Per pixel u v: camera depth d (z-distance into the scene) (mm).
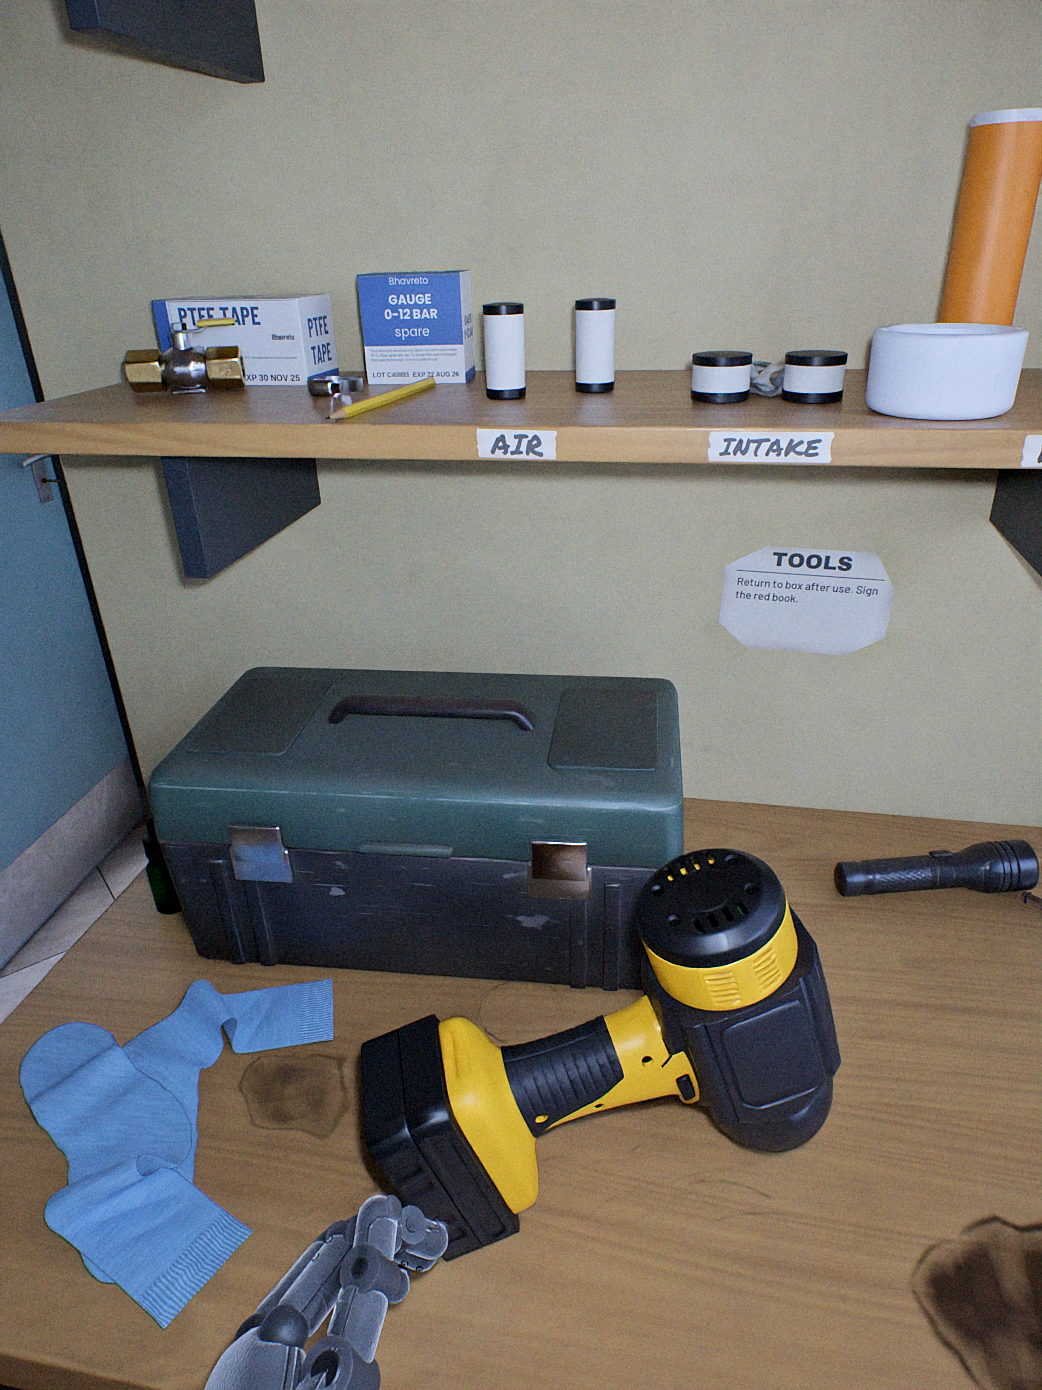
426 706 707
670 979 469
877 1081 617
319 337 737
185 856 684
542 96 687
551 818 628
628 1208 541
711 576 830
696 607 846
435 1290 502
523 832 635
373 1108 475
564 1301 495
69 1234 533
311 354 728
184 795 659
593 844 632
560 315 754
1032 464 498
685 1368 464
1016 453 498
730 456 527
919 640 819
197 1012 673
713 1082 485
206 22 631
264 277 787
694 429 525
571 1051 500
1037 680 815
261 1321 367
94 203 787
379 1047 509
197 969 732
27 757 2053
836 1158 567
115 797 2389
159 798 663
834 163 670
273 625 946
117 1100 611
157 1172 554
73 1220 534
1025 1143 572
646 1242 523
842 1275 503
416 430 558
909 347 509
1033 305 686
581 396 638
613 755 662
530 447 548
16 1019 689
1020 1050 637
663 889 486
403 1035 511
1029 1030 653
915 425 509
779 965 460
